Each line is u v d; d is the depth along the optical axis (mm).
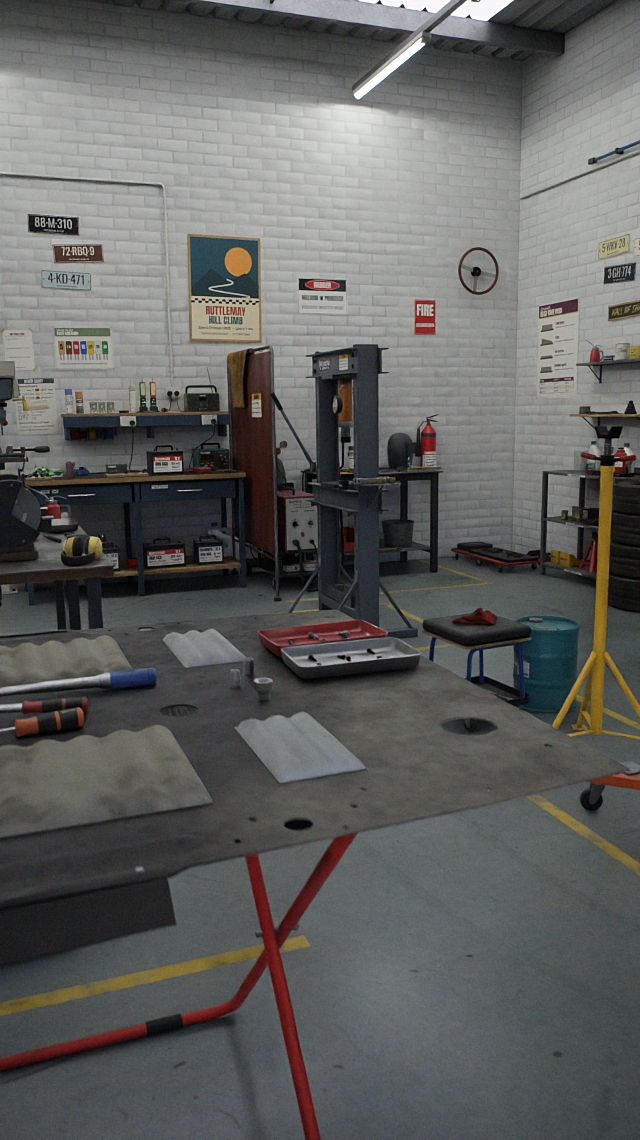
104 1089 1830
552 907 2479
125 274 6963
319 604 5918
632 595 5994
